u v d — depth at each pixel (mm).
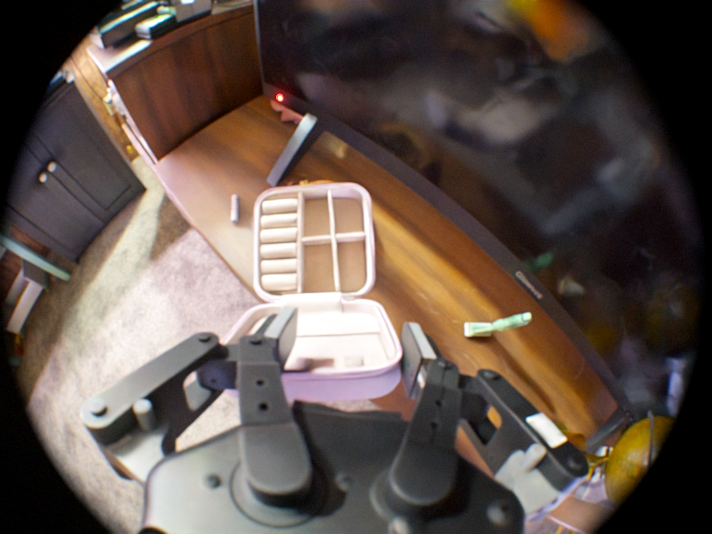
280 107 404
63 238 651
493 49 118
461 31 121
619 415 231
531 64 108
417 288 327
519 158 173
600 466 154
